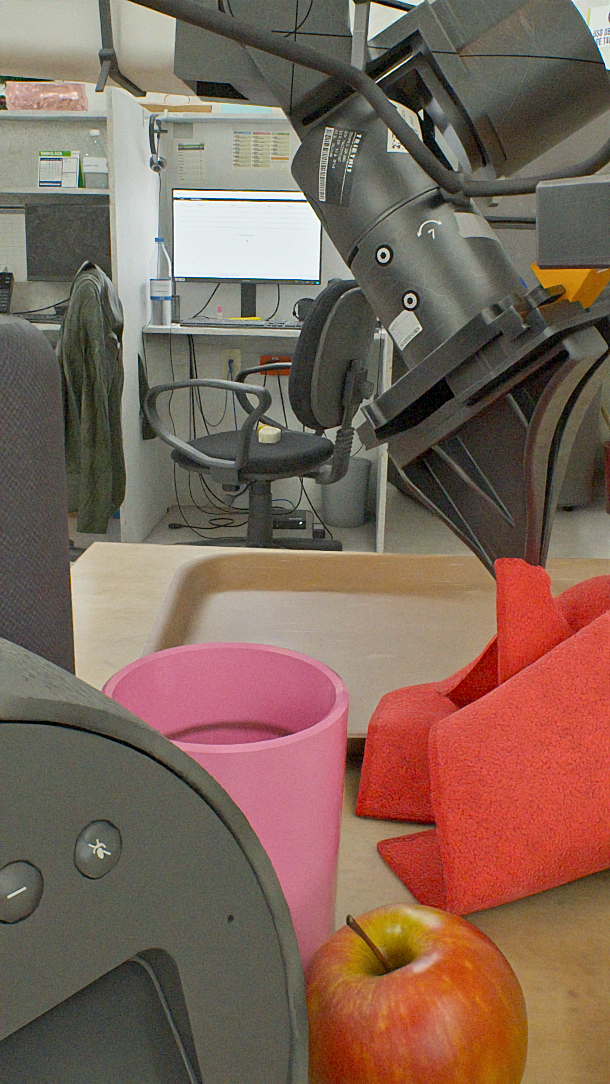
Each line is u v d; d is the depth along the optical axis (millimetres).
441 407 380
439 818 343
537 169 3390
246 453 2601
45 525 298
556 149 3388
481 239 371
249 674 344
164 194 3492
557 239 289
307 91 355
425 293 368
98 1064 177
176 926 186
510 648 391
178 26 357
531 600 395
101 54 358
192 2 274
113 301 2751
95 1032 179
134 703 326
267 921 203
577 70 359
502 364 347
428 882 364
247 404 3143
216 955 193
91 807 174
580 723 352
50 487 299
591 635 367
